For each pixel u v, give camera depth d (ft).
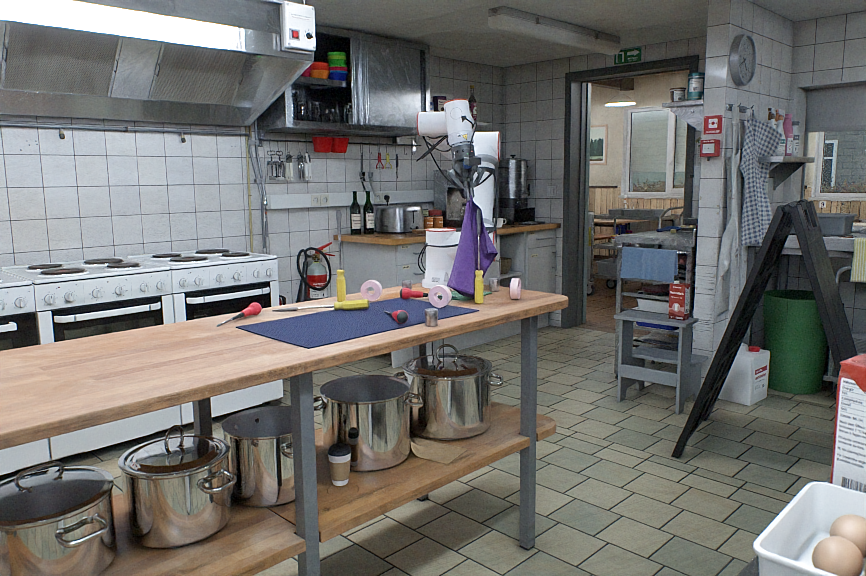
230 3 11.015
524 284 17.921
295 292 15.039
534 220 18.696
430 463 6.754
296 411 5.252
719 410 12.087
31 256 11.272
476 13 12.899
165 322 10.884
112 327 11.817
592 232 23.465
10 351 5.422
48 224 11.406
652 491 9.021
